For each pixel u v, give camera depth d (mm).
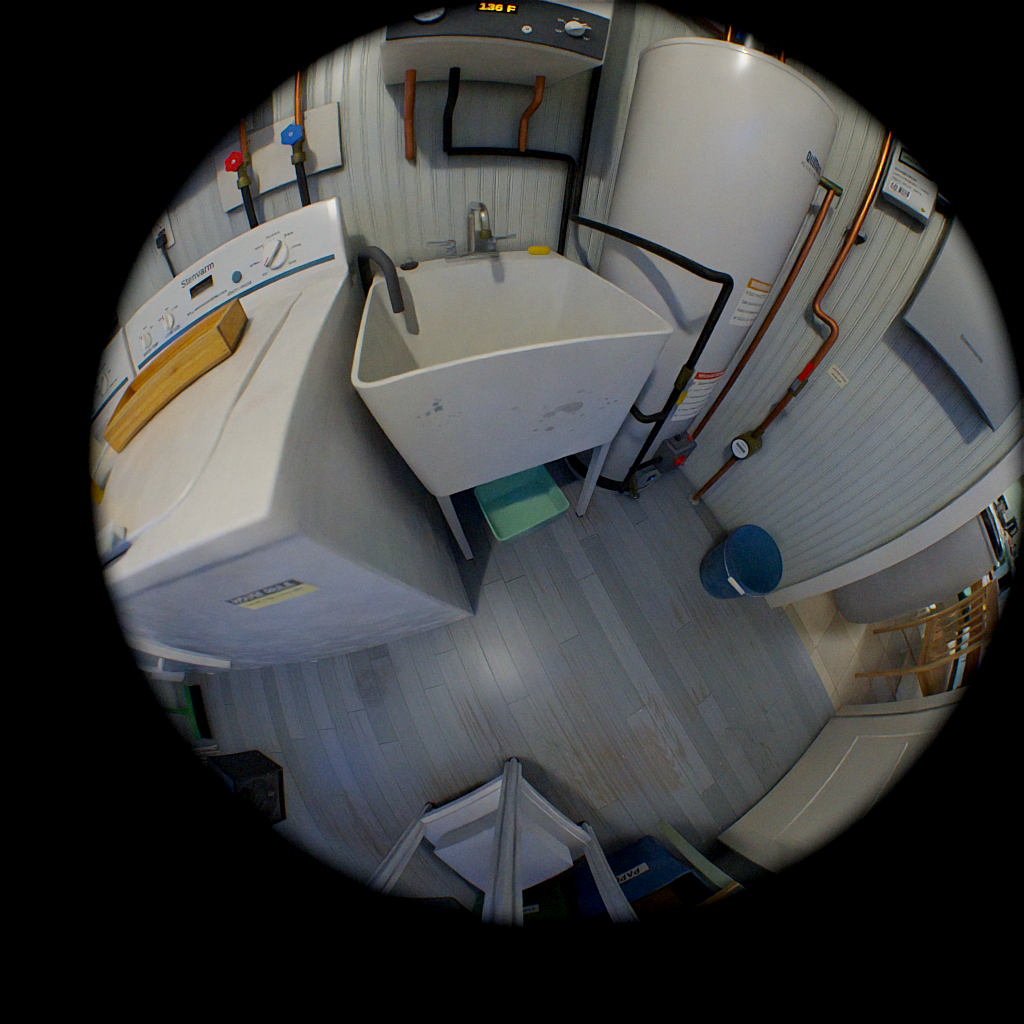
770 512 920
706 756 591
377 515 337
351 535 237
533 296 719
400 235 507
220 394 165
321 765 393
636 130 322
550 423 519
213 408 153
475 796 415
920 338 273
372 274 549
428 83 207
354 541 239
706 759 583
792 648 838
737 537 1002
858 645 796
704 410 1112
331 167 271
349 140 246
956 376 190
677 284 509
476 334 733
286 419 168
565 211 614
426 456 431
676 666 819
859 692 628
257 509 119
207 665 239
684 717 697
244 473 131
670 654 847
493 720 664
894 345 363
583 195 606
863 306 406
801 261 459
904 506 419
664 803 480
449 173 431
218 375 183
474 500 1143
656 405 792
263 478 132
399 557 366
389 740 546
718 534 1169
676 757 600
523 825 329
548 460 641
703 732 655
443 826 319
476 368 336
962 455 229
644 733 665
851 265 383
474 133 364
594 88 305
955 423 240
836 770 295
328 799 304
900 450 417
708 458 1171
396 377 291
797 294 576
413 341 655
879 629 793
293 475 163
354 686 631
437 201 480
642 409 818
